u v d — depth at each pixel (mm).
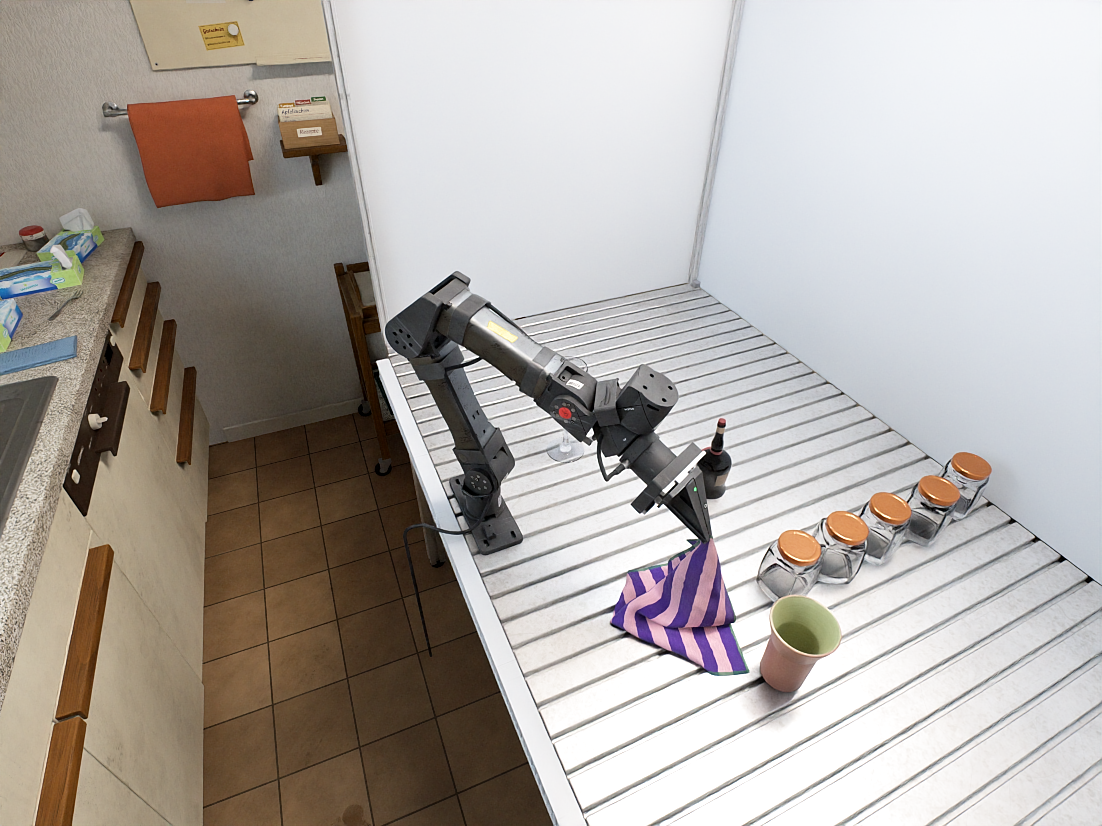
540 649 858
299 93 1842
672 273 1726
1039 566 976
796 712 789
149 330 1743
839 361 1340
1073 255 874
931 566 976
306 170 1976
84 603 1024
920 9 985
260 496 2200
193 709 1421
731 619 880
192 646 1530
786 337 1475
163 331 2009
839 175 1217
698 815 694
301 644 1743
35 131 1637
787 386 1368
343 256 2192
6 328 1331
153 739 1170
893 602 922
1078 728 781
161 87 1696
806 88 1236
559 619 896
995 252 976
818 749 752
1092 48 789
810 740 772
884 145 1109
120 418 1336
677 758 744
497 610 907
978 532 1033
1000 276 978
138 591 1289
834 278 1295
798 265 1381
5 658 765
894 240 1141
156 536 1481
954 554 996
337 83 1100
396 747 1523
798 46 1227
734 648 859
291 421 2489
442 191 1317
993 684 819
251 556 1987
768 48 1299
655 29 1301
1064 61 822
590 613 905
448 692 1638
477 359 858
